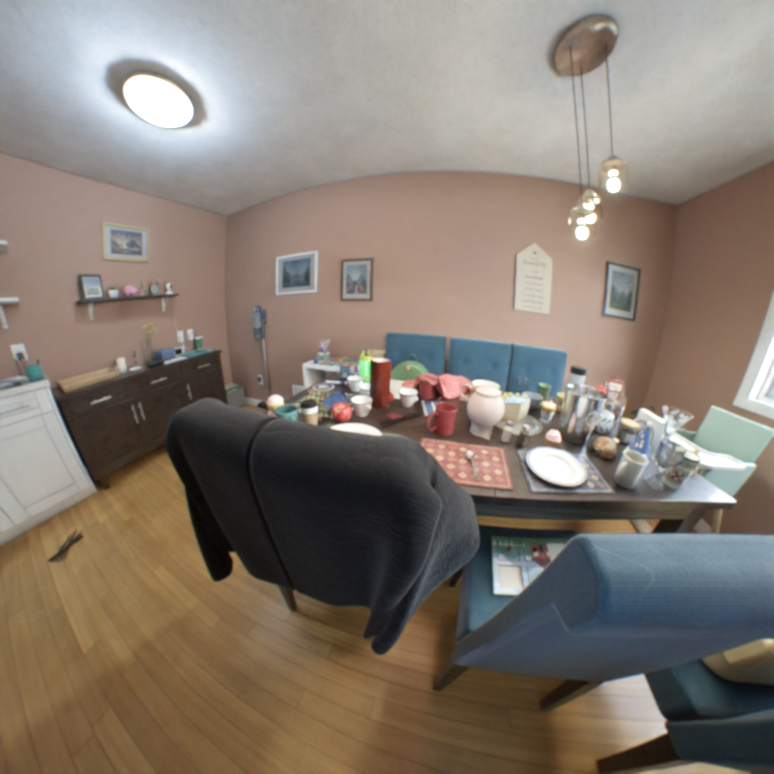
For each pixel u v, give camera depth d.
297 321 2.288
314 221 1.946
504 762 0.235
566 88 0.522
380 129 1.042
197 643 0.482
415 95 0.747
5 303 0.565
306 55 0.510
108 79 0.365
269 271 2.227
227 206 1.931
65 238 0.809
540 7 0.278
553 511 0.530
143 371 1.347
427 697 0.416
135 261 1.356
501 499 0.528
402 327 2.012
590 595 0.116
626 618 0.090
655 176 0.790
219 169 1.245
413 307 1.938
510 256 1.585
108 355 1.279
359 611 0.741
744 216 0.526
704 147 0.473
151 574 0.671
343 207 1.836
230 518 0.371
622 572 0.111
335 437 0.322
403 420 0.957
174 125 0.668
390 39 0.460
